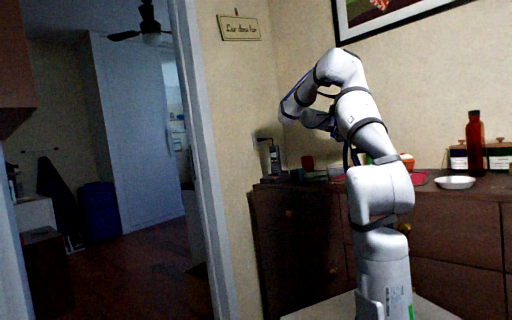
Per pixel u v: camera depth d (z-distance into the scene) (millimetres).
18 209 2123
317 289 1121
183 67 1239
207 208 1287
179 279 2168
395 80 1181
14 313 863
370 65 1243
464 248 756
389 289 479
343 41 1289
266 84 1543
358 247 503
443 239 788
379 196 467
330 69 748
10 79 1528
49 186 3269
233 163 1351
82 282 2334
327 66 750
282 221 1198
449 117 1070
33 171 3416
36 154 3402
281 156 1610
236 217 1351
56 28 3245
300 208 1121
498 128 978
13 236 932
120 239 3388
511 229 684
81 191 3204
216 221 1257
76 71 3783
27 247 1762
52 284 1848
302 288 1175
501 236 715
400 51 1153
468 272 758
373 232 481
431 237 808
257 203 1289
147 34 2743
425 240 820
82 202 3233
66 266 1906
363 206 472
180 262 2485
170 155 4075
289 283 1222
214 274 1313
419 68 1115
